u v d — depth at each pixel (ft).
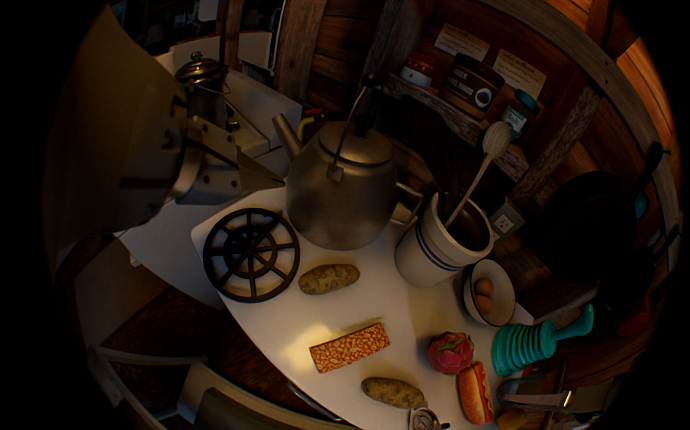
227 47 2.411
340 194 0.860
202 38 1.992
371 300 0.955
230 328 2.433
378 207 0.950
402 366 0.722
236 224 1.006
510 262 1.559
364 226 0.961
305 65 1.947
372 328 0.807
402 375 0.685
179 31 2.377
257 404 1.299
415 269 0.968
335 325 0.814
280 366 0.592
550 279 1.207
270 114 1.577
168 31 1.949
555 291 1.030
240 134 1.583
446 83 0.980
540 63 0.677
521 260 1.457
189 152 0.267
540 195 0.808
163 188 0.189
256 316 0.720
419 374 0.697
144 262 0.872
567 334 0.421
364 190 0.873
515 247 1.467
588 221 0.485
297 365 0.622
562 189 0.653
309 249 1.061
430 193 1.899
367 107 1.354
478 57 0.984
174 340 1.669
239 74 2.000
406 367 0.721
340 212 0.888
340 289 0.954
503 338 0.825
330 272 0.896
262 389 1.854
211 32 2.868
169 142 0.187
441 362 0.585
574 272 0.618
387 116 1.707
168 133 0.175
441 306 1.015
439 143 0.459
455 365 0.560
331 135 0.883
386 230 1.314
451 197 0.998
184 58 1.799
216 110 1.173
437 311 0.987
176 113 0.188
